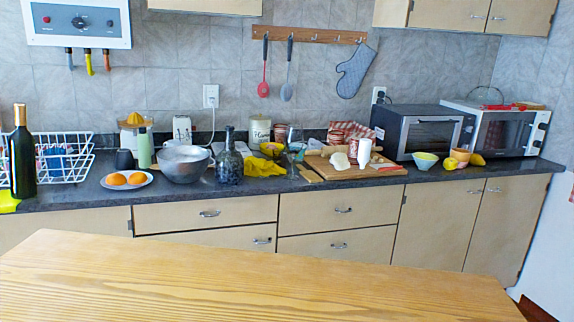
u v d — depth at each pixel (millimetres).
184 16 1701
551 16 1933
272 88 1942
